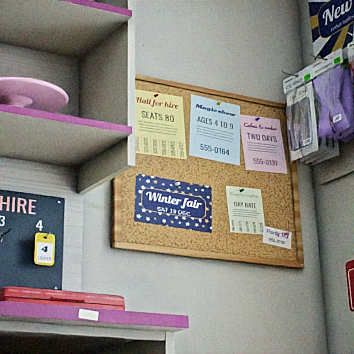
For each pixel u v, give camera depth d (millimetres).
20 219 2240
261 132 2724
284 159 2726
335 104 2565
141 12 2710
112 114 2276
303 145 2642
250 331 2470
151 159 2508
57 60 2478
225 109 2694
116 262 2362
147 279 2385
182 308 2400
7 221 2222
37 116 2066
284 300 2559
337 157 2684
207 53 2769
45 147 2238
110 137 2185
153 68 2653
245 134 2693
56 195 2324
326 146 2645
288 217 2652
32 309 1709
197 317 2411
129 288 2351
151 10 2731
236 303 2483
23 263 2200
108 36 2391
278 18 2963
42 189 2312
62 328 1768
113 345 2027
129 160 2161
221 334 2425
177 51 2718
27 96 2186
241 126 2697
